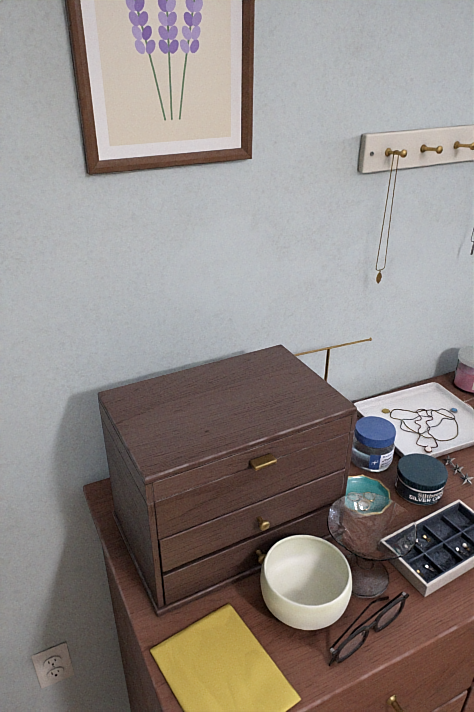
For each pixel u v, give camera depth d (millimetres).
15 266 751
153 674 675
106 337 861
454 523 873
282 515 771
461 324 1234
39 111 679
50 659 1130
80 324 832
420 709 855
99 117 706
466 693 919
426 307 1157
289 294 981
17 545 970
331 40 802
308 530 817
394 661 691
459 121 972
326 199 924
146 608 752
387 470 988
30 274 765
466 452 1030
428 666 787
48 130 693
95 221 771
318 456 752
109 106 705
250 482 710
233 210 857
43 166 710
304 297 999
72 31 644
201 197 824
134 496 702
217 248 875
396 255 1052
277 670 676
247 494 718
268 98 800
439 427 1088
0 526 935
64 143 708
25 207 723
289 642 711
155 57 702
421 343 1203
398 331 1153
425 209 1031
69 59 668
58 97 682
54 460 923
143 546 729
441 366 1272
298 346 1048
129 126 727
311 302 1012
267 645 707
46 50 654
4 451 873
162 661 685
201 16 704
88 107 690
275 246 922
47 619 1085
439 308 1176
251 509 733
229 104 772
